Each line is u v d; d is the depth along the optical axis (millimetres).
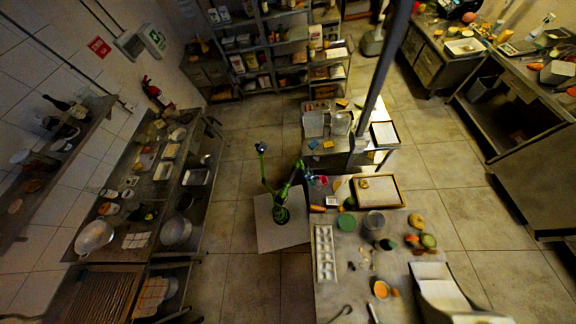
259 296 1776
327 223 1203
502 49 1797
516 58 1733
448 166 2130
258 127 2983
